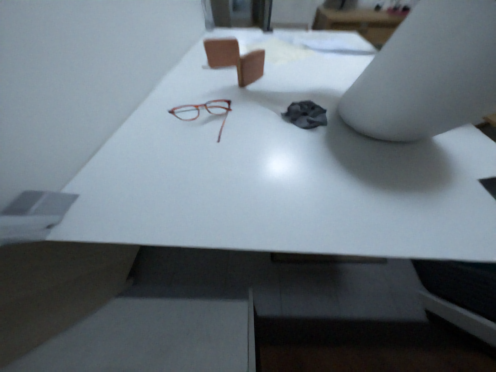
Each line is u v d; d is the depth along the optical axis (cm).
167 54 42.8
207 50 40.8
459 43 13.6
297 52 55.2
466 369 43.4
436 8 14.1
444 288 63.1
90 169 23.3
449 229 18.6
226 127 29.6
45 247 38.2
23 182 17.6
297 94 37.5
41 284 37.7
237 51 42.7
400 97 19.4
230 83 40.5
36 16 17.6
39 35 18.0
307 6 111.8
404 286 70.7
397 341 52.3
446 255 17.0
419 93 17.9
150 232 18.0
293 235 18.0
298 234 18.1
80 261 46.3
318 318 62.8
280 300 67.2
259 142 27.3
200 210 19.6
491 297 50.9
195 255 77.0
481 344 49.5
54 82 19.6
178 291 65.3
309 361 44.7
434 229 18.6
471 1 12.2
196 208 19.8
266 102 35.2
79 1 21.6
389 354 47.5
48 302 39.2
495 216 19.7
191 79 41.6
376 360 45.5
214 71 44.8
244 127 29.7
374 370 42.5
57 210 18.4
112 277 57.6
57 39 19.6
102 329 44.5
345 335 54.4
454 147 27.2
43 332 38.5
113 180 22.1
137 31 32.0
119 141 26.9
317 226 18.6
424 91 17.4
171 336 42.7
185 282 70.5
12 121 16.5
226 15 314.2
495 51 12.7
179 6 47.1
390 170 23.9
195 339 41.9
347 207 20.2
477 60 13.6
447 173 23.7
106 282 55.2
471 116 18.5
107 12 25.6
